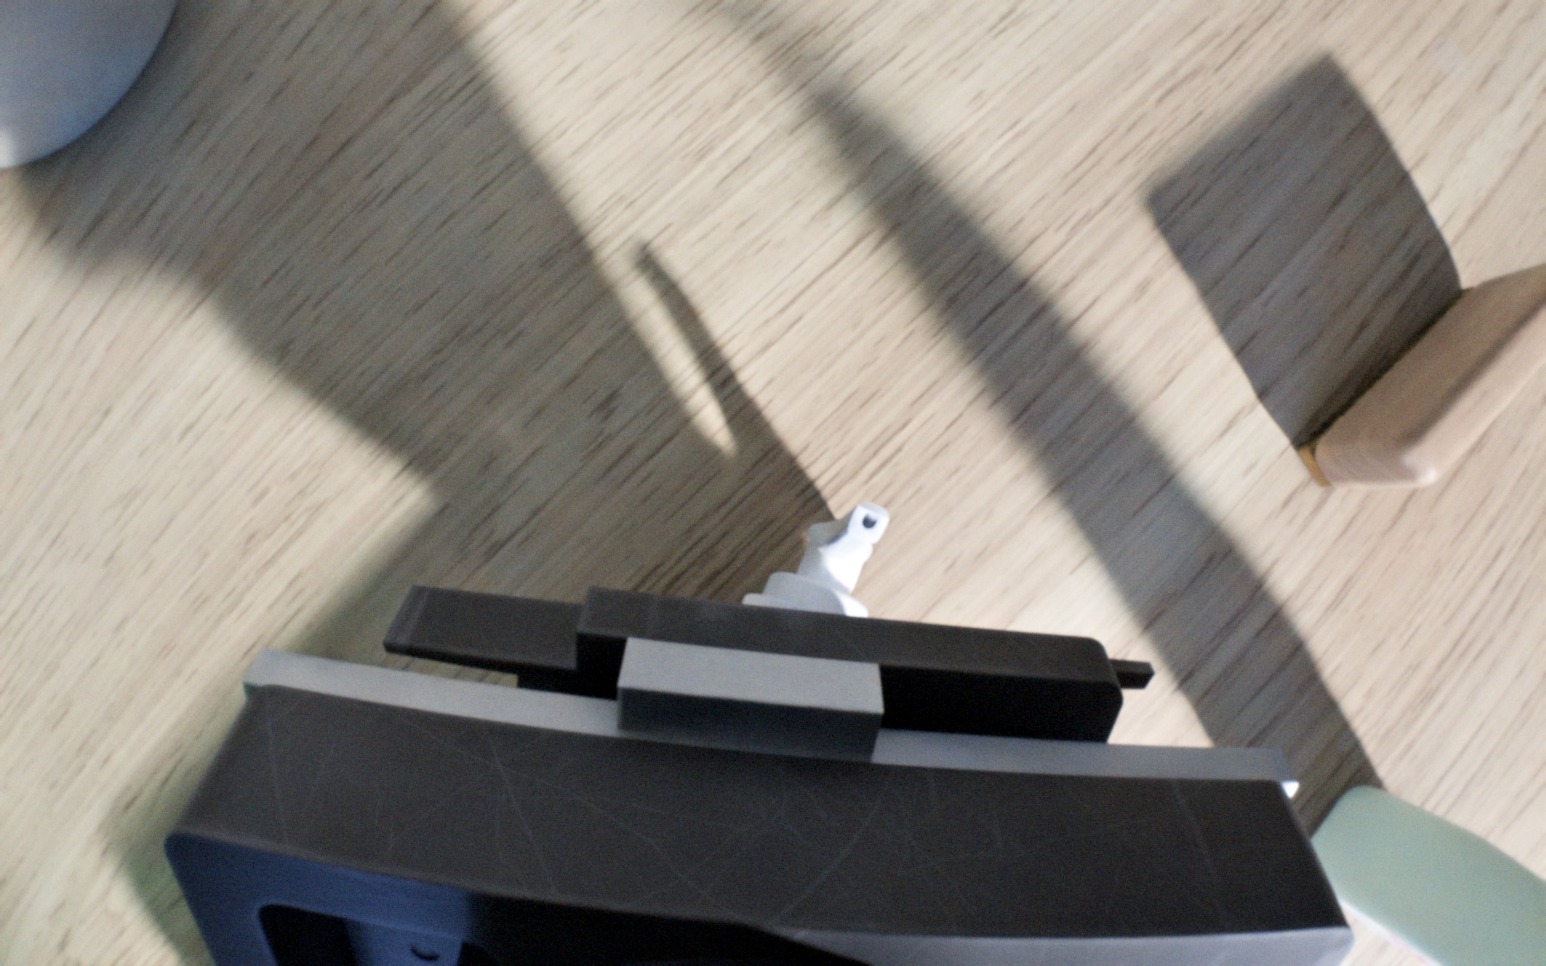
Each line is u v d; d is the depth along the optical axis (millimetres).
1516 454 226
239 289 210
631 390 214
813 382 216
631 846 72
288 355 210
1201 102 223
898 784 82
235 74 211
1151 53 223
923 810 80
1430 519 224
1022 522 218
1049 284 220
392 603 210
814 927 68
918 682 90
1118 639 218
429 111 213
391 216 212
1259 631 220
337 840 68
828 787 81
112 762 204
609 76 216
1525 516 225
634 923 68
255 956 73
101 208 208
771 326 216
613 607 91
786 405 216
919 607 216
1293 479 222
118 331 208
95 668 205
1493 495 225
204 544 208
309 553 209
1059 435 219
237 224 210
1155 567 219
